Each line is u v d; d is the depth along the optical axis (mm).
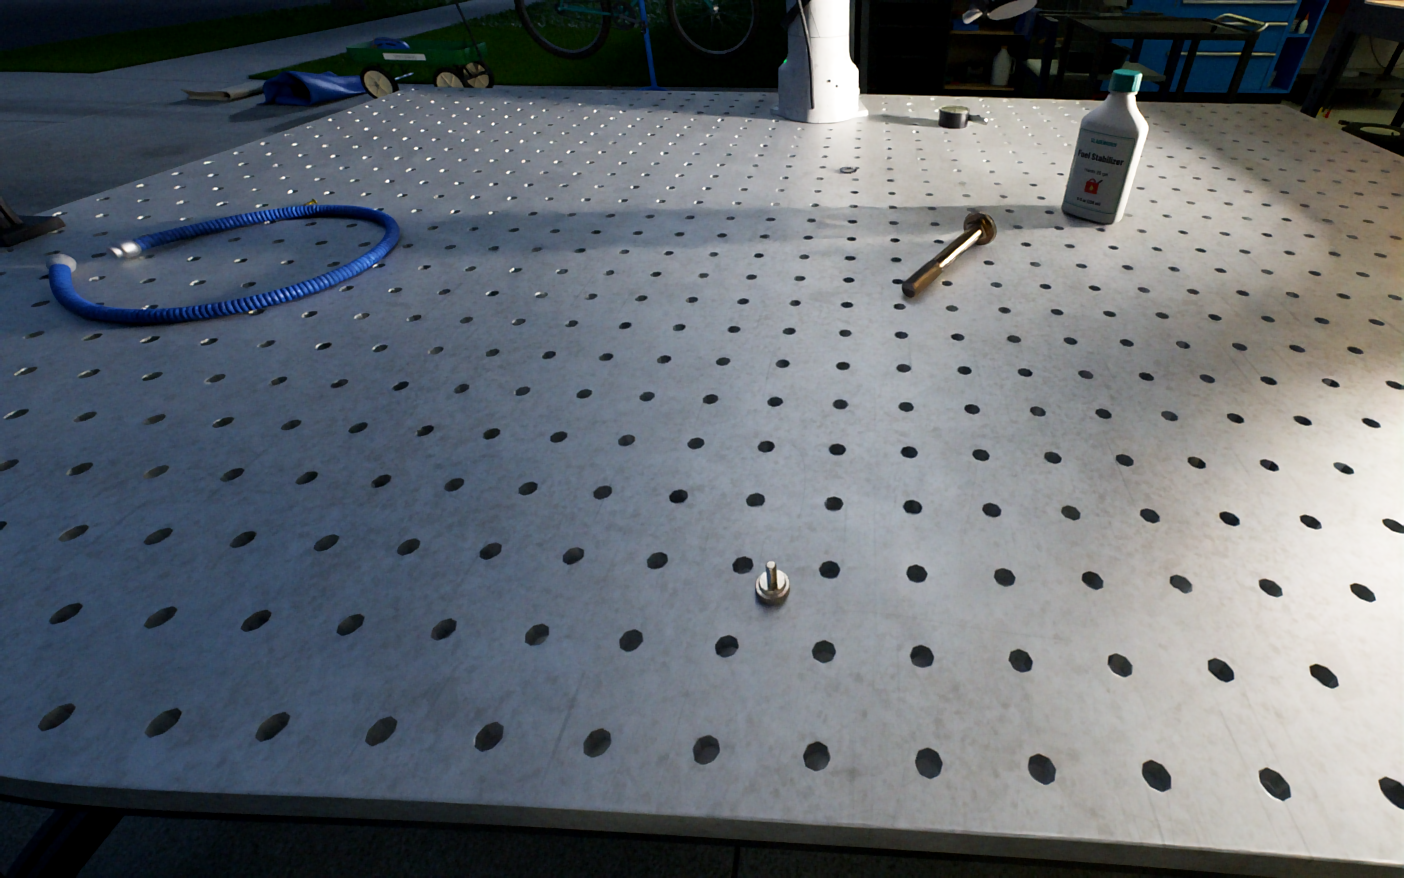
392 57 4385
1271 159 979
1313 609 337
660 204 802
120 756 276
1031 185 880
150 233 716
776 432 452
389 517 384
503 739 281
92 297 597
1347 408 477
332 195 821
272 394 481
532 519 384
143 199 798
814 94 1098
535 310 587
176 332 550
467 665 308
